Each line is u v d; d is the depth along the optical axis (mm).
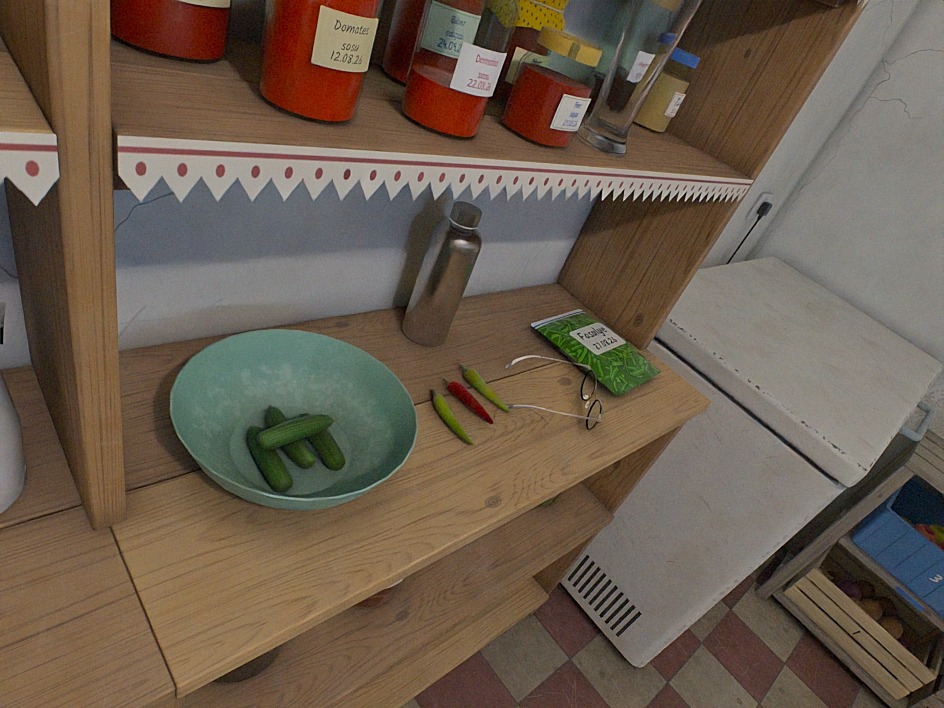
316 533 563
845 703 1590
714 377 1119
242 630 468
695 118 935
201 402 597
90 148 300
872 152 1636
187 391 574
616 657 1473
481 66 456
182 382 566
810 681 1613
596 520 1188
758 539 1115
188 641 448
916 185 1576
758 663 1604
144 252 609
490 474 707
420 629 877
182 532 516
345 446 657
